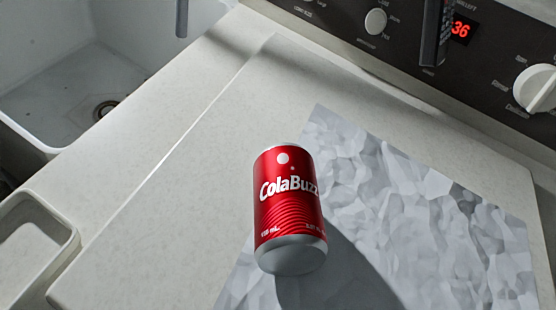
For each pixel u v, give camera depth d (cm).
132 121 36.7
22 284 24.7
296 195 24.8
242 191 32.0
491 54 44.6
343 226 31.9
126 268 25.4
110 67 93.2
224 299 25.4
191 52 46.8
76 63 91.4
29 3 78.0
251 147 35.7
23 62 81.7
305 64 47.9
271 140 37.0
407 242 32.3
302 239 22.8
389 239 32.0
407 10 47.0
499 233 35.5
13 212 27.8
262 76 44.0
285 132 38.3
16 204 28.2
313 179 27.2
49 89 83.5
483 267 32.3
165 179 31.0
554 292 32.3
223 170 33.1
